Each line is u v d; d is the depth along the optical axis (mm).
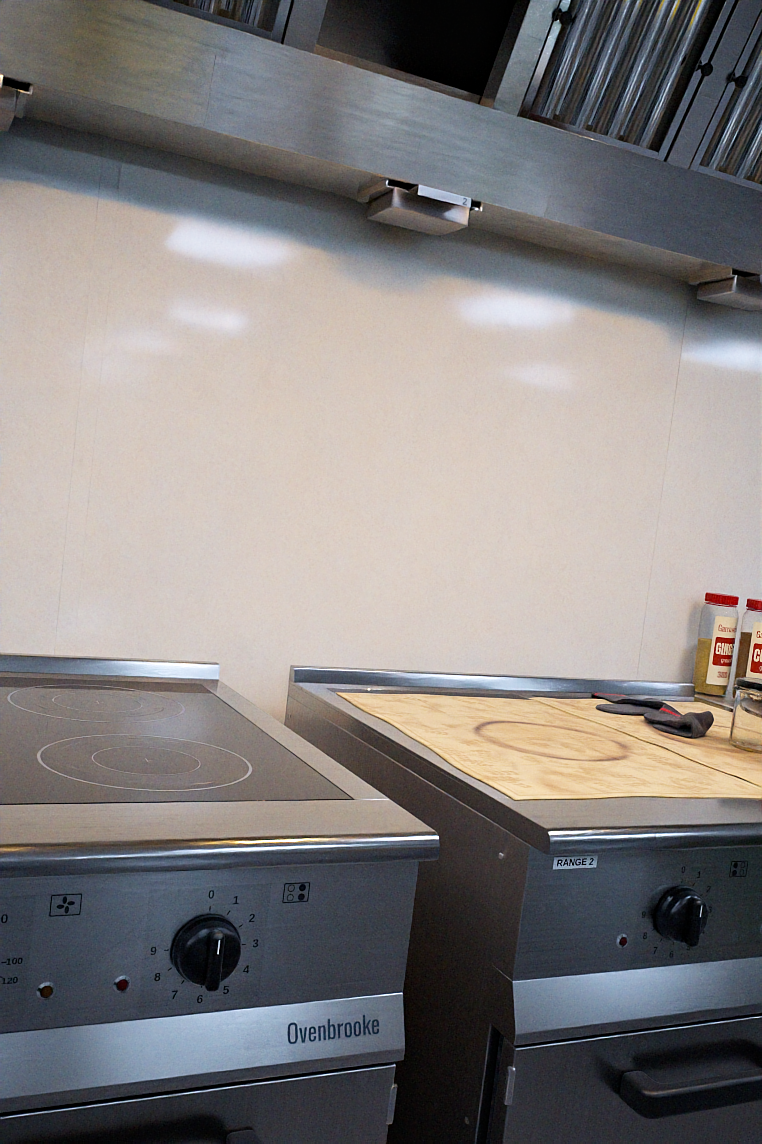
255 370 1889
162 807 1079
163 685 1705
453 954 1323
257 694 1960
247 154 1741
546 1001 1215
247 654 1943
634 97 1858
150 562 1850
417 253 1993
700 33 1850
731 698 2297
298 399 1928
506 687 2058
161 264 1800
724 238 2056
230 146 1710
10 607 1761
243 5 1585
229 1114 1057
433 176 1799
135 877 1005
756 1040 1354
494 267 2064
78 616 1809
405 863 1126
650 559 2302
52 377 1748
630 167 1918
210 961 1008
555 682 2108
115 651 1842
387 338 1987
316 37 1631
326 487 1970
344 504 1989
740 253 2085
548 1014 1212
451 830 1350
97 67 1550
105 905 996
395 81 1706
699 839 1246
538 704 1931
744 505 2395
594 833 1184
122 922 1005
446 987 1332
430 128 1760
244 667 1943
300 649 1985
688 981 1305
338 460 1974
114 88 1570
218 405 1868
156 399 1822
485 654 2155
